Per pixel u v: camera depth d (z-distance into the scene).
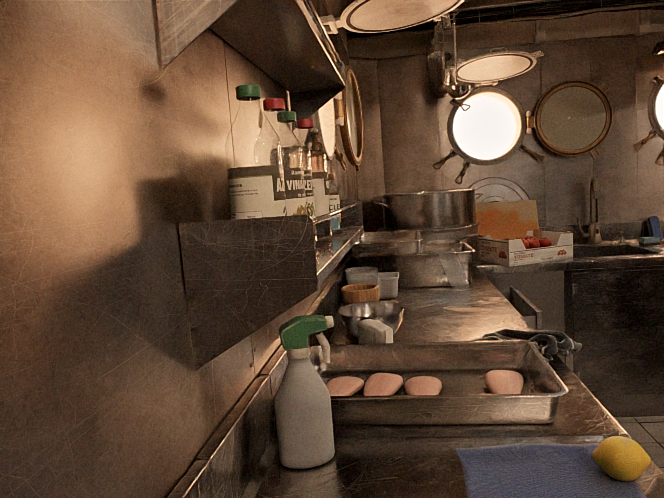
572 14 2.651
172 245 0.601
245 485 0.739
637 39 2.906
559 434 0.848
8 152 0.354
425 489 0.726
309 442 0.798
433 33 2.723
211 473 0.623
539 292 2.605
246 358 0.849
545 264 2.555
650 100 2.930
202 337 0.631
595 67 2.960
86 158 0.445
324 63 1.019
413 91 3.129
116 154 0.493
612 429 0.847
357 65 3.070
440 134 3.140
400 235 2.600
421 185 3.197
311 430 0.798
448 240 2.583
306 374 0.802
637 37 2.905
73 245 0.421
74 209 0.425
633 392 2.594
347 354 1.230
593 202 2.980
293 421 0.793
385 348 1.214
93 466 0.427
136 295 0.515
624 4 2.614
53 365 0.388
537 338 1.209
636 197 3.020
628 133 2.981
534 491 0.696
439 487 0.728
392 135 3.182
